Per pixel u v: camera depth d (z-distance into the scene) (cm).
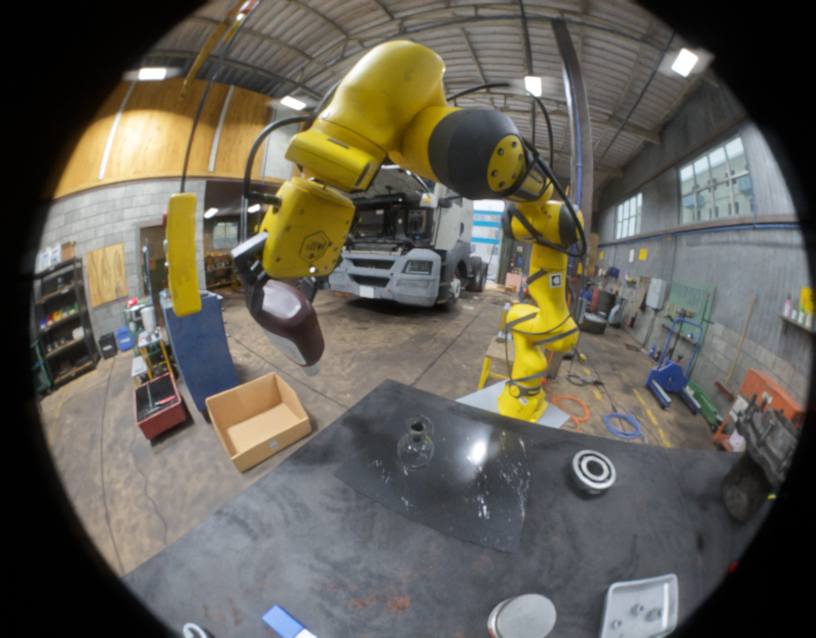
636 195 409.6
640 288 414.7
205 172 231.7
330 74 298.1
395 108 14.2
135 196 120.7
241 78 190.8
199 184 233.3
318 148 11.8
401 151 20.4
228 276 682.6
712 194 113.1
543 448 43.4
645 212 363.5
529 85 205.4
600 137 361.6
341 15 113.2
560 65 183.1
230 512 20.9
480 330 383.0
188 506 55.5
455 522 28.0
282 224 17.3
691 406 152.2
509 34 147.3
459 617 12.8
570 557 18.7
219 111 183.4
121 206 100.7
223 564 12.0
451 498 32.5
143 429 68.6
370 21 143.3
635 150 317.2
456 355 282.8
